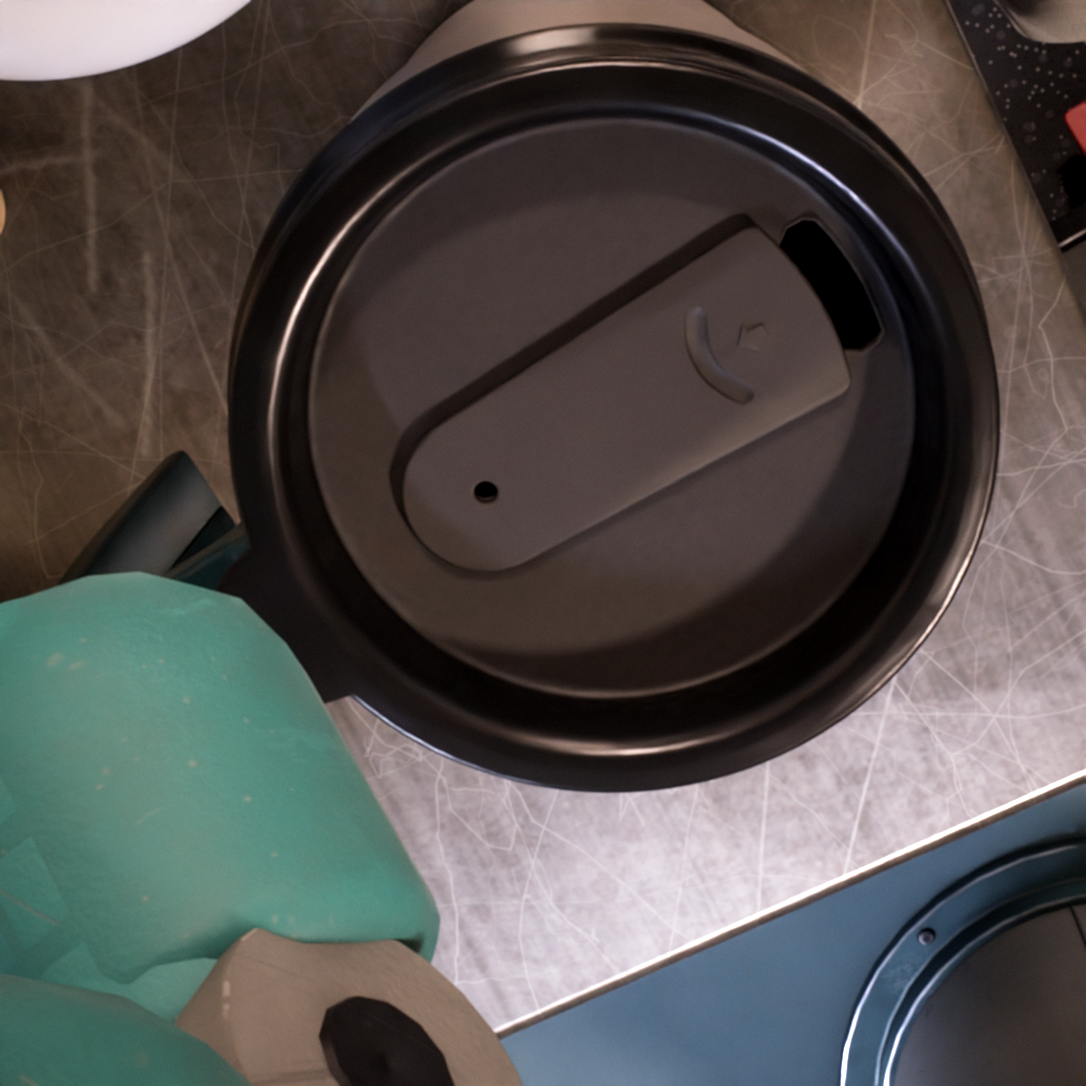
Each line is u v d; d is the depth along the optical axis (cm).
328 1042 15.6
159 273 52.5
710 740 37.2
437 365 37.0
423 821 55.6
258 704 16.8
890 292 36.7
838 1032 123.0
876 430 37.3
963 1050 114.7
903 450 37.3
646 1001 122.6
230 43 51.4
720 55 35.9
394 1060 15.9
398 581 37.8
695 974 122.2
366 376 37.0
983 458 36.2
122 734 16.4
